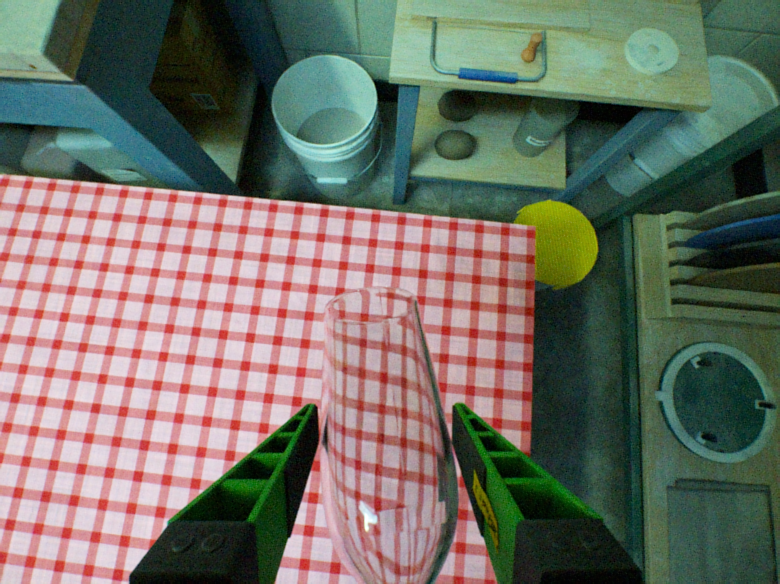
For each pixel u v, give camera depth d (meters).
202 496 0.083
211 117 1.092
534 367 1.129
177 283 0.442
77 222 0.458
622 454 1.079
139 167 0.884
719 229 0.709
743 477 0.802
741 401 0.826
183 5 0.825
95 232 0.455
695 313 0.782
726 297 0.790
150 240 0.453
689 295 0.790
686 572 0.757
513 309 0.438
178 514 0.077
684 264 0.842
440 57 0.630
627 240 0.931
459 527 0.390
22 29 0.367
